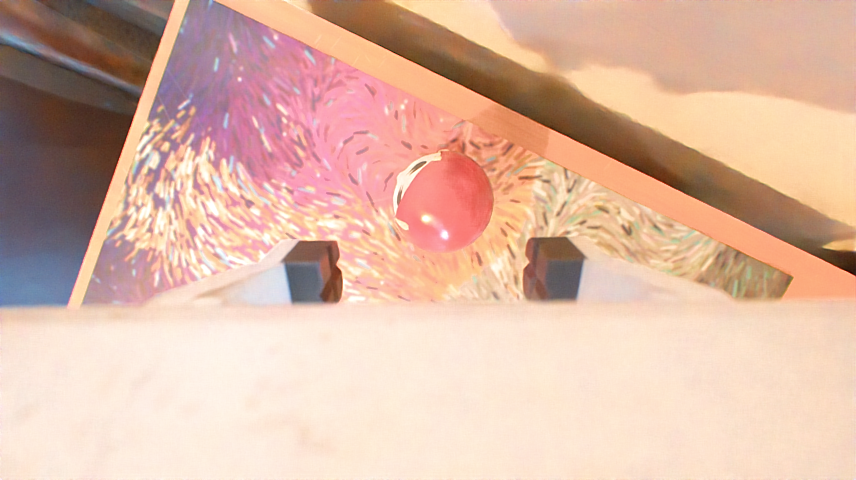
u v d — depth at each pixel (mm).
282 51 192
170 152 198
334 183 200
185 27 190
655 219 203
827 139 168
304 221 203
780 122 171
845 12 110
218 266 205
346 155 198
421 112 196
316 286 83
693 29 141
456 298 208
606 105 228
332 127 197
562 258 80
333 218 202
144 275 206
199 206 201
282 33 191
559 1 159
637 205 202
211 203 201
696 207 203
